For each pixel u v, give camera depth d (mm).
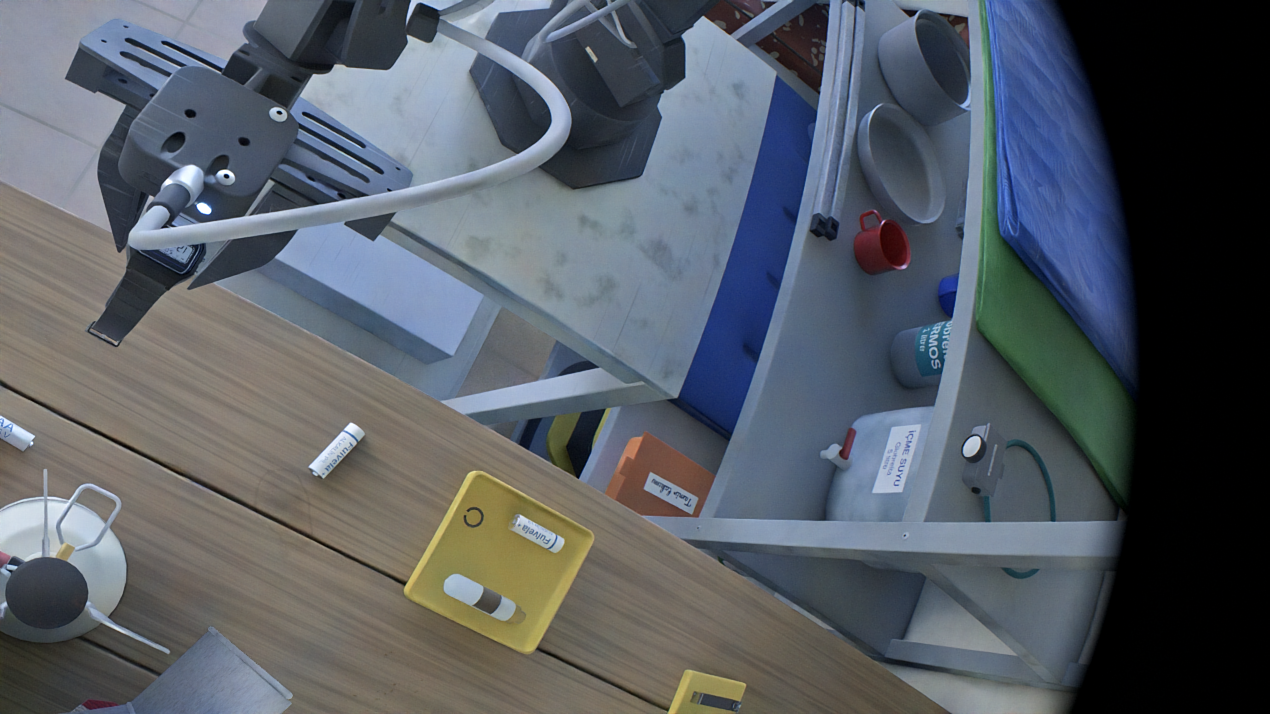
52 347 707
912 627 820
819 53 1245
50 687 674
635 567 683
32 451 697
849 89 906
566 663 701
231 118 306
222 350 706
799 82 1257
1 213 720
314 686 674
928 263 886
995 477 509
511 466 695
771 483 850
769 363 869
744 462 853
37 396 702
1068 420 517
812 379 865
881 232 865
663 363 769
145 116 303
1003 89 555
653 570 683
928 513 529
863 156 887
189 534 689
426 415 700
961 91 857
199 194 303
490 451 696
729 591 679
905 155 903
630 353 770
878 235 832
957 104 814
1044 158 547
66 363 705
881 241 875
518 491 679
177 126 302
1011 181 543
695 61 812
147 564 686
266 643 678
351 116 797
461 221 785
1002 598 517
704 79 809
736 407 1153
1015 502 528
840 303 877
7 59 1663
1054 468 532
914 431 720
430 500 692
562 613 679
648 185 792
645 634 676
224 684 545
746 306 1165
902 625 824
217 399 702
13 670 676
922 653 753
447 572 682
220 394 702
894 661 804
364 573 685
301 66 351
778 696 665
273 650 678
